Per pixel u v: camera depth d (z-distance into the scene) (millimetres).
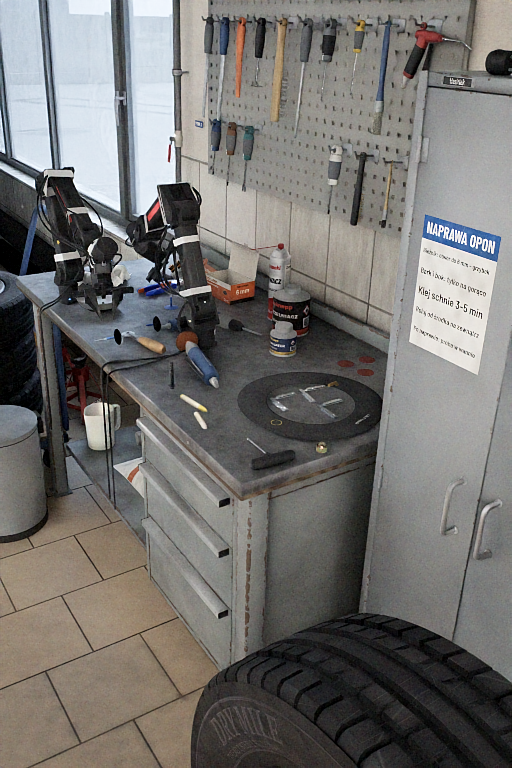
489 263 1202
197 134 2744
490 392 1260
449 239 1263
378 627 726
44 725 1972
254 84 2329
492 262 1196
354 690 619
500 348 1221
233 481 1480
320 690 624
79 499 2914
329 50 1932
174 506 1829
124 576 2517
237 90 2330
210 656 1918
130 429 2968
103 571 2536
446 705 592
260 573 1633
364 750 559
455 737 565
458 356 1304
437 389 1367
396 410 1478
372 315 2122
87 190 4555
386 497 1566
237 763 792
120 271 2547
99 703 2042
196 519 1770
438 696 609
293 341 2013
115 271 2538
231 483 1490
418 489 1473
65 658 2184
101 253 2063
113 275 2539
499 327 1214
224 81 2471
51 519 2792
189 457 1758
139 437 2828
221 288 2399
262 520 1571
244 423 1679
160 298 2420
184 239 1998
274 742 682
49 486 2989
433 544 1469
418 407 1421
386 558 1612
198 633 1953
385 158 1910
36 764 1867
